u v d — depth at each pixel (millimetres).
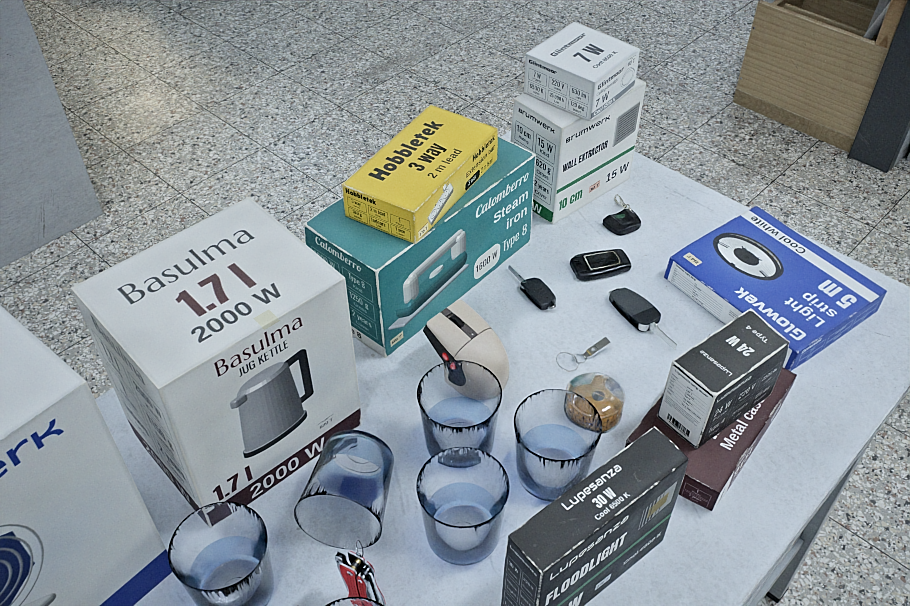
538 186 1242
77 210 2403
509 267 1189
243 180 2570
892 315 1133
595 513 769
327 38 3129
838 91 2553
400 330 1084
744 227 1197
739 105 2811
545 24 3182
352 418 998
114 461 751
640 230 1252
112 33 3169
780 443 997
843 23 2741
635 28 3156
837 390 1049
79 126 2768
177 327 811
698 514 936
